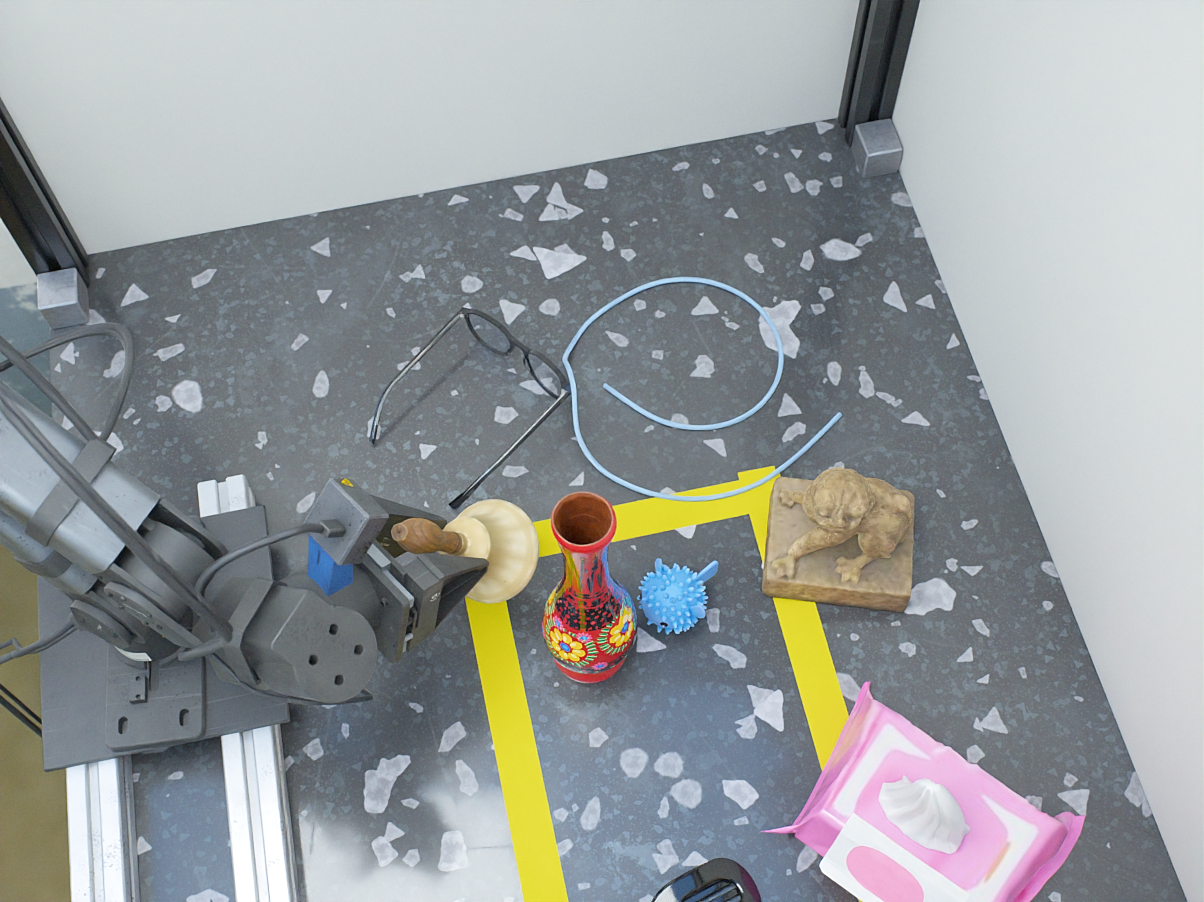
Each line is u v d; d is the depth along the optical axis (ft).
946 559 4.028
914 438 4.209
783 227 4.574
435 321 4.442
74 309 4.398
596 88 4.416
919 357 4.337
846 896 3.609
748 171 4.682
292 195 4.553
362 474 4.201
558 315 4.441
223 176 4.412
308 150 4.391
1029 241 3.753
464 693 3.882
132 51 3.913
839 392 4.288
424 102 4.315
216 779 3.790
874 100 4.578
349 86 4.194
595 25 4.186
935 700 3.840
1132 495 3.446
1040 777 3.736
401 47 4.103
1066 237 3.530
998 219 3.929
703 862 3.658
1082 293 3.502
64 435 2.977
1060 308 3.644
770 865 3.650
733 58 4.426
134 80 4.004
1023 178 3.714
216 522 3.971
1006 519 4.081
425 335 4.419
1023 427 4.042
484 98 4.353
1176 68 2.879
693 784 3.751
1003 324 4.040
